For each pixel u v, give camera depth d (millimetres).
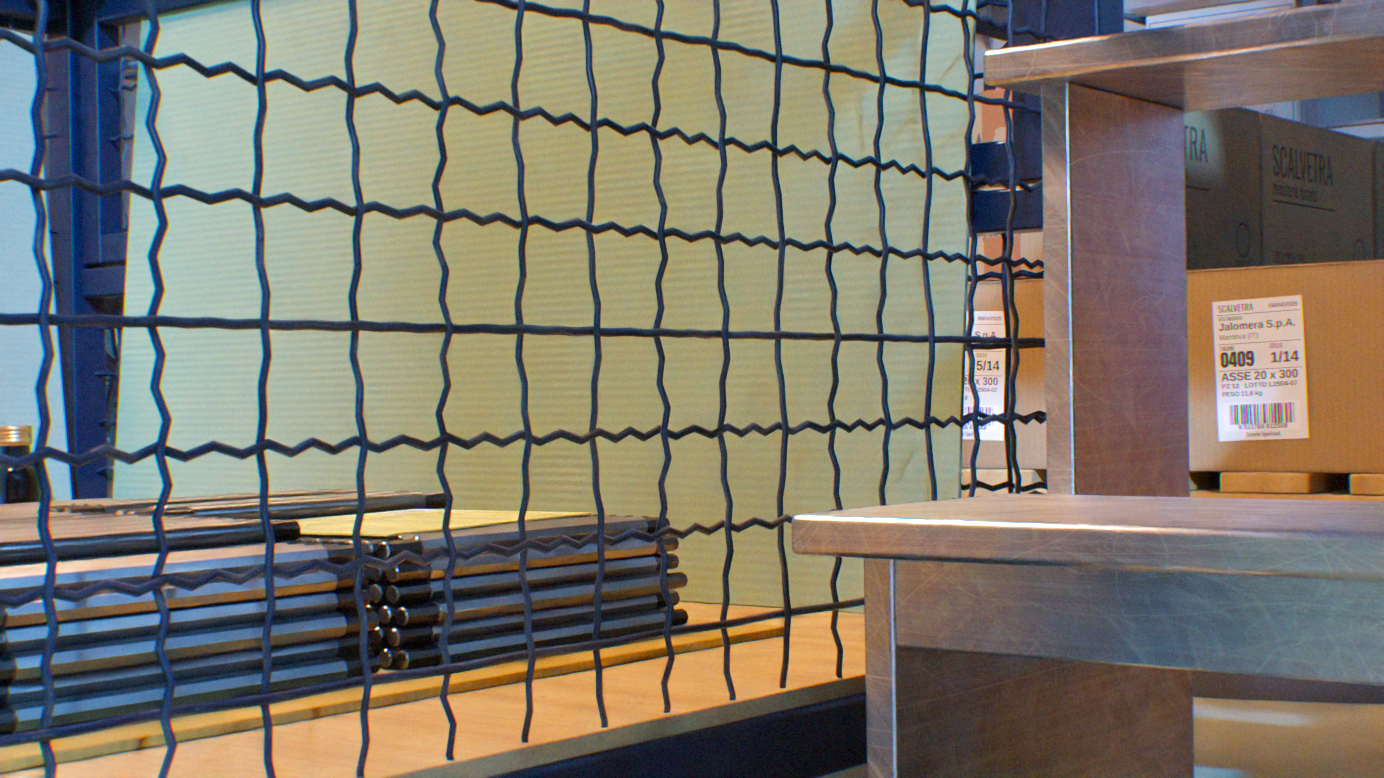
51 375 2024
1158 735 1189
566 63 1650
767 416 1492
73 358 2076
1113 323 1149
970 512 965
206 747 918
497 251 1683
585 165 1627
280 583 1051
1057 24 1359
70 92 2075
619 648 1206
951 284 1401
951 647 946
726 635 1035
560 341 1630
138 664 978
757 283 1508
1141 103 1180
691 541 1528
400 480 1735
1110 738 1141
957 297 1397
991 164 1404
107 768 869
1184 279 1224
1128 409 1163
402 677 856
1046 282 1119
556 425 1625
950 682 1006
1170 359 1207
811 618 1403
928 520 925
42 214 722
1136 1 5669
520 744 913
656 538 987
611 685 1094
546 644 1201
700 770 998
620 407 1584
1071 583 906
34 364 2011
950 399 1394
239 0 1927
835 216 1468
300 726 973
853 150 1462
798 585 1463
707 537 1519
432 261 1731
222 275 1911
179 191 769
